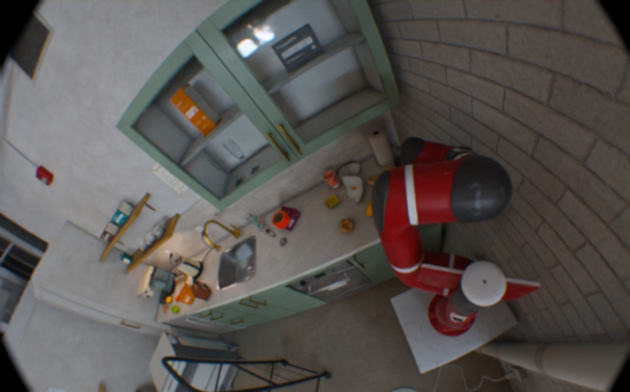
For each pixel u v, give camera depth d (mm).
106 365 1344
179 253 1717
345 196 1242
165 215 1359
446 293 490
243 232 1568
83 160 847
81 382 977
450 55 390
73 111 639
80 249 1132
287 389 1420
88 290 1064
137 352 1793
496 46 249
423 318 729
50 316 1037
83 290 1023
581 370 150
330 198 1284
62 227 1028
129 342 1774
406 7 404
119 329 1748
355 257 1064
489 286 255
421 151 589
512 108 301
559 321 317
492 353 675
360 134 1211
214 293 1321
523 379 560
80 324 1323
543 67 184
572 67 137
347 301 1716
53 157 736
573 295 262
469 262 477
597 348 140
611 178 139
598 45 85
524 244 436
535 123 260
